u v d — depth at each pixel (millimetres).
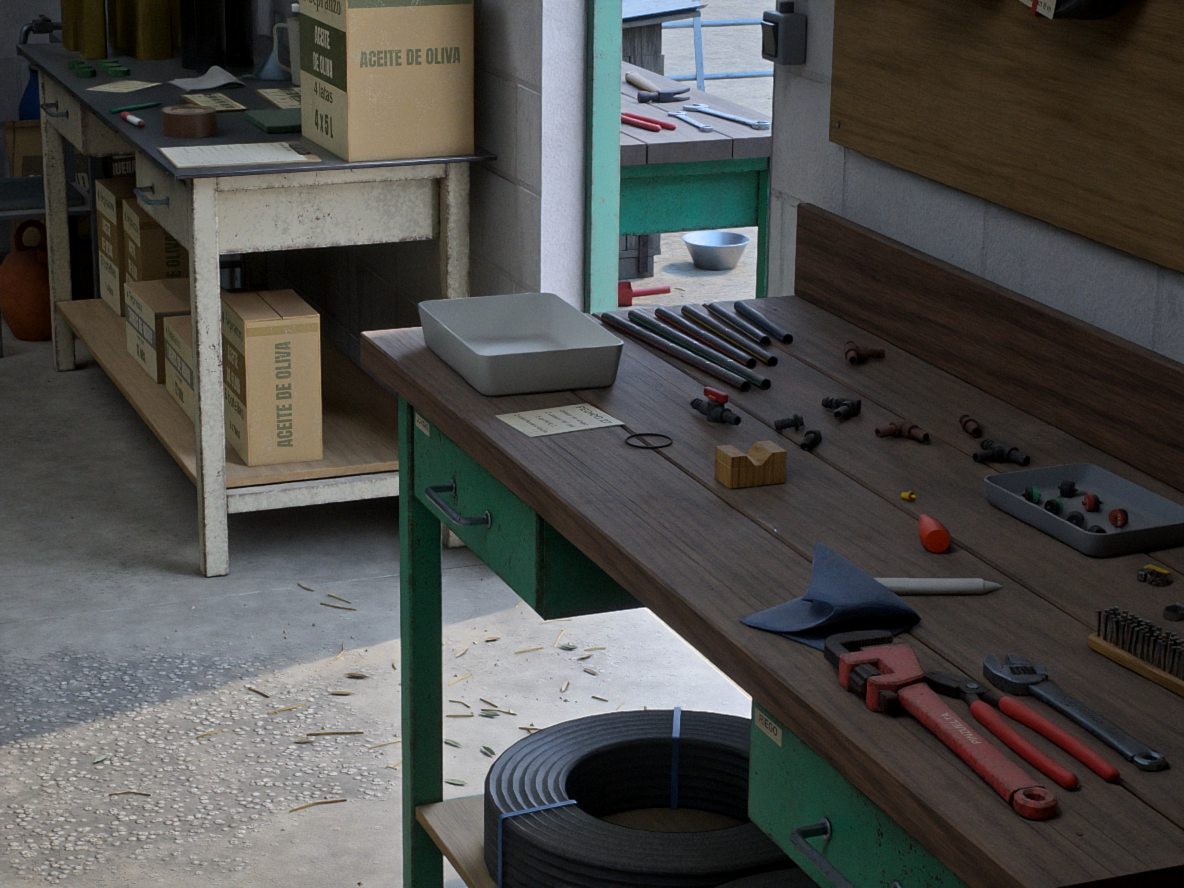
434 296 5542
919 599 2530
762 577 2586
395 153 4960
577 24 4778
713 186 5487
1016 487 2844
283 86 5805
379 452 5286
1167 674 2310
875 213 3587
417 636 3575
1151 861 1978
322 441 5356
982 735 2208
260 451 5179
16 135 7117
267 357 5128
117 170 7451
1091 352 3019
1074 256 3112
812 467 2946
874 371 3356
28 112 7429
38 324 6811
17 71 7725
